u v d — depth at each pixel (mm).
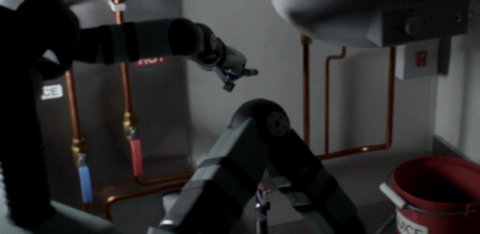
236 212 1134
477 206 1608
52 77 1327
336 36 1446
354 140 1946
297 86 1837
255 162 1168
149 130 1753
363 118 1930
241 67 1567
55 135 1687
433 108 1987
